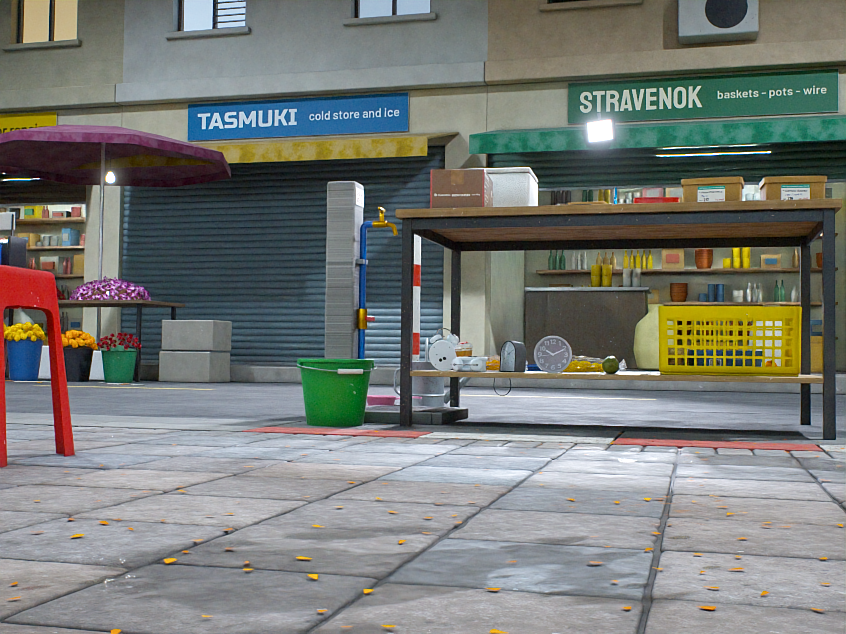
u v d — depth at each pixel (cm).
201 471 225.7
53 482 203.5
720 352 364.4
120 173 1084.6
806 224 377.6
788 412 504.1
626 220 354.0
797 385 792.5
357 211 416.7
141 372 936.4
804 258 411.7
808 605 109.4
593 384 832.2
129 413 429.5
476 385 856.7
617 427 381.2
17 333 861.7
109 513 165.4
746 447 300.6
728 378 343.2
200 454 263.0
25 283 243.5
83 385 771.4
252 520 160.3
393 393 689.6
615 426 386.6
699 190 353.2
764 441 324.1
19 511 167.9
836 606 109.1
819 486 214.3
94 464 237.1
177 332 881.9
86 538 143.1
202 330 875.1
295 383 892.6
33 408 457.5
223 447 287.1
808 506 184.4
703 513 174.0
